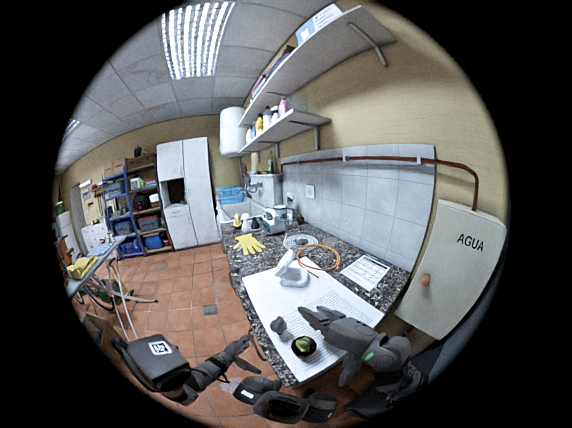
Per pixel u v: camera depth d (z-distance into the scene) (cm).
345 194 66.8
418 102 22.4
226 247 72.1
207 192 222.6
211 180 262.8
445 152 20.6
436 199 27.7
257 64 102.8
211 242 248.2
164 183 200.3
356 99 46.1
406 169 36.5
